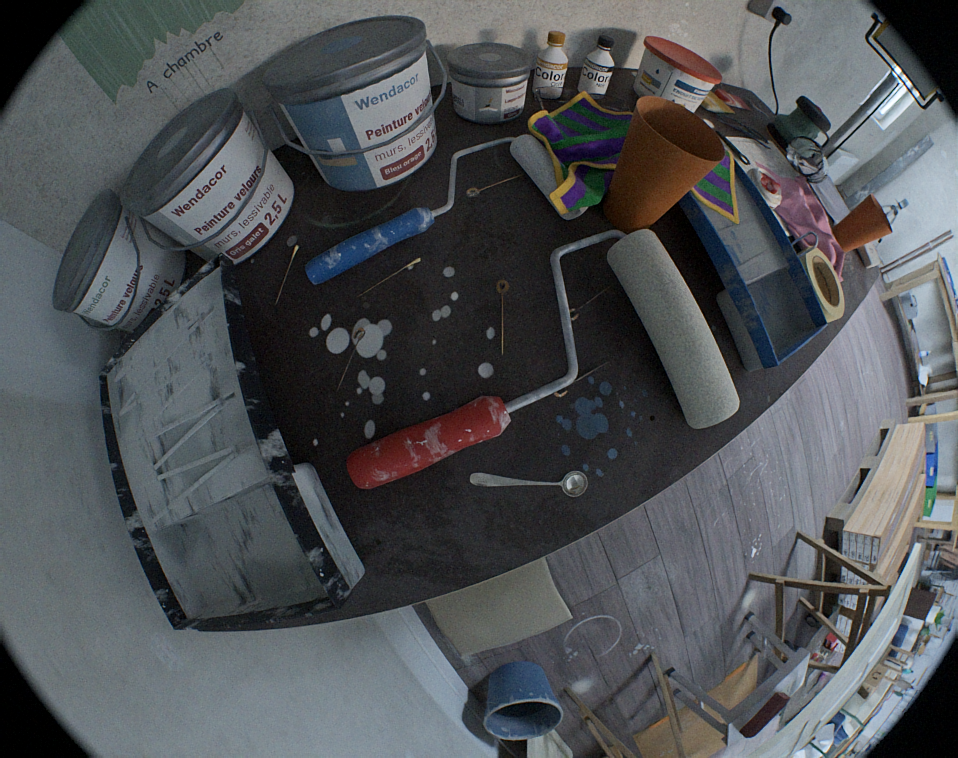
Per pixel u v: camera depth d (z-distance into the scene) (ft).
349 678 1.491
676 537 3.191
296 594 0.718
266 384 0.867
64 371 0.576
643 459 0.828
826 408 3.406
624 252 0.781
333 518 0.773
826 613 2.626
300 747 0.681
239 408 0.704
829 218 1.026
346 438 0.842
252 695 0.755
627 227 0.912
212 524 0.780
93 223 0.451
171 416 0.691
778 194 0.837
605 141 0.905
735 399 0.681
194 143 0.447
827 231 0.923
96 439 0.710
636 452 0.832
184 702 0.395
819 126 0.731
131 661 0.318
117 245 0.545
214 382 0.707
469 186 0.972
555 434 0.843
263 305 0.909
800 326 0.875
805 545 3.023
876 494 2.331
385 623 2.432
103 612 0.348
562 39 0.750
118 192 0.625
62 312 0.574
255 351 0.884
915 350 2.830
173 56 0.320
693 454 0.827
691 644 2.872
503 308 0.899
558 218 0.950
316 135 0.680
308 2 0.447
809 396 3.447
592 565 3.167
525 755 2.482
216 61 0.475
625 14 0.766
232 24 0.366
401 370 0.872
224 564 0.756
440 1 0.643
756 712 1.179
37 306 0.398
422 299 0.904
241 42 0.466
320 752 0.742
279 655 1.136
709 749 2.108
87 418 0.682
